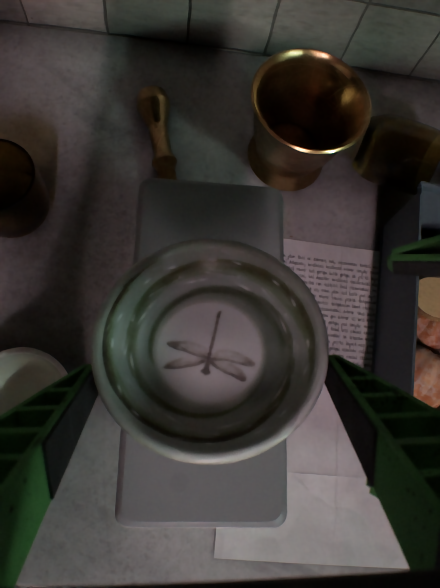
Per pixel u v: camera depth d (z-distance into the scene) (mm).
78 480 454
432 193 478
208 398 196
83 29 588
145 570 440
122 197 536
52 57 573
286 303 210
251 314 213
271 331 209
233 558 451
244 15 555
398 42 579
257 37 587
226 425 189
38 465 133
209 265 217
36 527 129
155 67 587
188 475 274
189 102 580
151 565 442
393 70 626
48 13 566
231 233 318
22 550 119
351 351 520
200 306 215
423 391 453
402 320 463
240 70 601
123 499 266
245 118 583
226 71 598
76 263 509
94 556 438
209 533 456
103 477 457
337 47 594
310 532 466
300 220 556
